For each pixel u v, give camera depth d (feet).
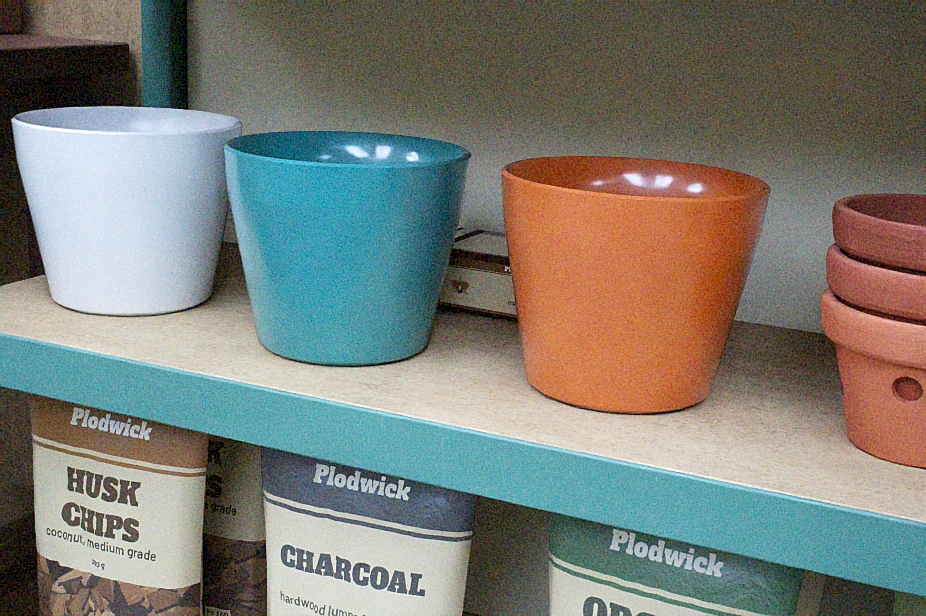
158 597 3.188
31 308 3.109
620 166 2.876
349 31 3.629
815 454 2.387
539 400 2.615
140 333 2.946
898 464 2.357
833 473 2.296
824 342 3.158
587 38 3.337
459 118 3.541
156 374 2.719
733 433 2.478
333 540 2.926
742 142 3.223
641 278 2.409
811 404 2.676
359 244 2.635
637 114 3.323
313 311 2.704
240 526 3.460
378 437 2.512
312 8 3.664
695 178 2.821
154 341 2.890
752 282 3.288
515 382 2.724
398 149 3.075
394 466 2.510
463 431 2.427
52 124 3.258
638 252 2.387
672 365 2.507
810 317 3.244
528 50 3.413
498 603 3.825
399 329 2.769
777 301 3.271
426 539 2.850
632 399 2.526
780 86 3.154
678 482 2.261
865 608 3.345
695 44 3.221
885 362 2.280
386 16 3.570
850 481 2.262
